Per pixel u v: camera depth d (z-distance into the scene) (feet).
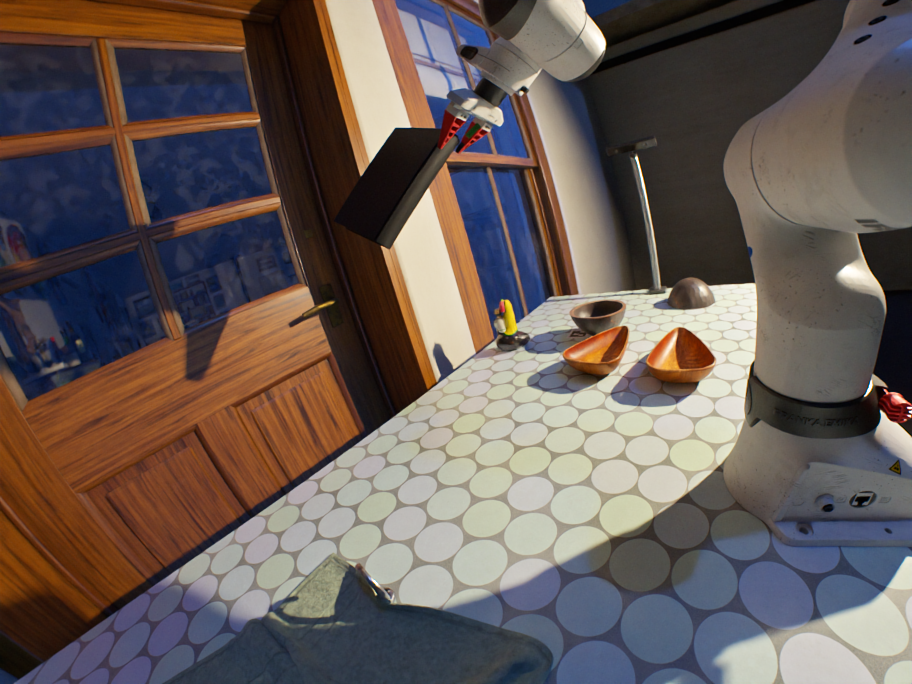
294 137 2.678
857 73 0.237
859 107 0.241
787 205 0.498
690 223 8.431
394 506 1.391
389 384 3.386
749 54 5.127
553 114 5.648
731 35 5.164
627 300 3.223
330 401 3.100
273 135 2.512
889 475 0.438
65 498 1.281
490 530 1.126
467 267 3.489
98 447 1.502
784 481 0.625
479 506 1.268
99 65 1.309
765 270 0.663
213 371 2.240
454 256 3.335
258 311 2.547
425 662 0.660
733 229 7.561
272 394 2.675
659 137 7.898
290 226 2.742
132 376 1.738
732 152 0.686
